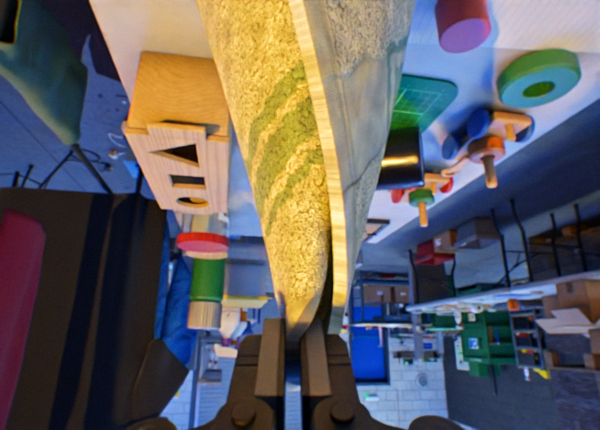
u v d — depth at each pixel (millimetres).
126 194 1118
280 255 121
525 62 353
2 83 1746
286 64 121
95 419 949
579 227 3073
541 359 6220
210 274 849
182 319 1365
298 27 90
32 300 794
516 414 7176
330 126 97
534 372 6826
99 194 1121
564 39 339
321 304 139
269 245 128
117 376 979
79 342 999
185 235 631
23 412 932
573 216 3456
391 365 9476
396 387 9331
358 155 112
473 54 359
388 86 126
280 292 124
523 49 352
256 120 130
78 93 947
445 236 3948
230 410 80
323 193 113
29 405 938
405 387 9368
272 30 125
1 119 2038
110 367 979
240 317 1422
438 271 5097
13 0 764
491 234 3427
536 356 6569
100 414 953
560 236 4107
